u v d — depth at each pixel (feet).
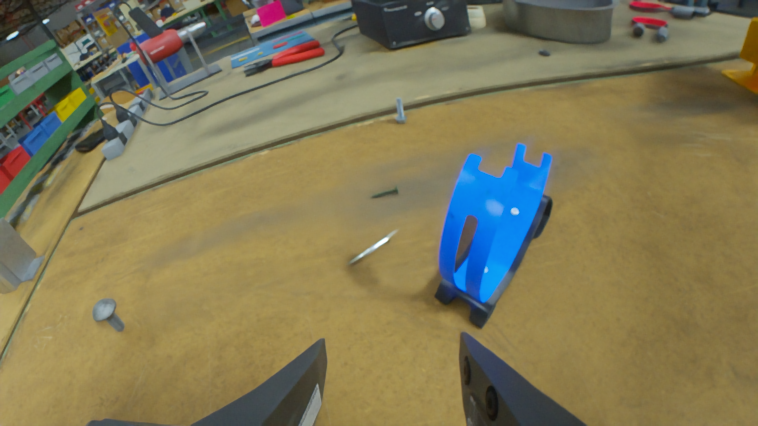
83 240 2.063
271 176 1.510
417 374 0.690
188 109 2.722
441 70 1.335
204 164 1.942
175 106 2.875
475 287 0.558
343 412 0.746
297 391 0.287
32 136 3.079
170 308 1.307
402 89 1.412
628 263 0.378
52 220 2.577
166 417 1.011
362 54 1.901
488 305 0.613
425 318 0.756
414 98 1.316
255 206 1.431
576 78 0.730
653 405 0.219
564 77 0.775
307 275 1.066
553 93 0.783
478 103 1.049
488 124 0.957
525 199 0.595
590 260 0.481
